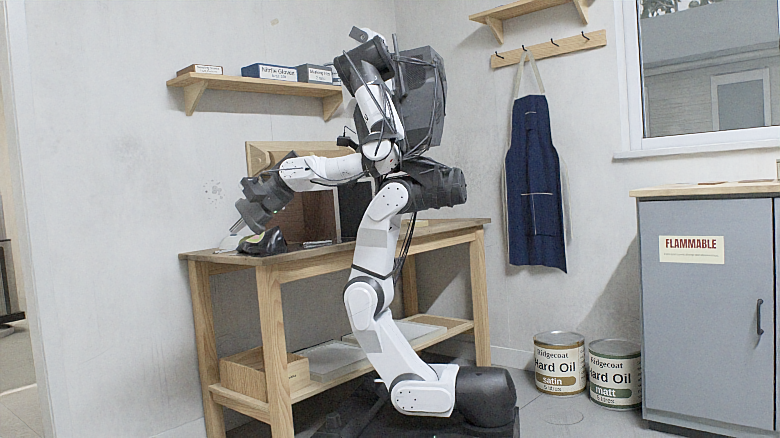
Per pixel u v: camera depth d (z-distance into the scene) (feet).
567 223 8.412
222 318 7.576
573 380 7.857
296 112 8.526
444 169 5.936
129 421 6.626
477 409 5.736
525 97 8.485
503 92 8.900
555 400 7.795
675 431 6.480
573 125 8.190
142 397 6.749
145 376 6.781
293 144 8.400
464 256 9.738
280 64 8.306
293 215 7.504
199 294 7.061
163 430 6.940
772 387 5.627
